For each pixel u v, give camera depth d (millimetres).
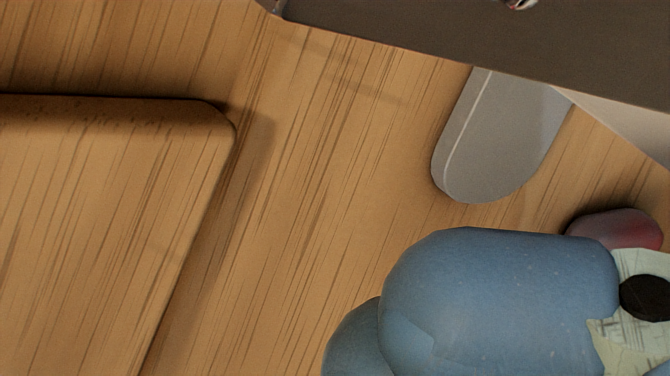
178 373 311
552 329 130
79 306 268
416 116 305
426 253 133
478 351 130
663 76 175
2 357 265
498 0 152
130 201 261
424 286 131
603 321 130
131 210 262
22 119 241
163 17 258
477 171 318
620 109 227
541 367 131
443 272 131
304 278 315
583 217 351
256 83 278
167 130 257
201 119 263
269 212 299
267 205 297
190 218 271
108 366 281
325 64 284
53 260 259
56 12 245
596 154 344
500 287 130
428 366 131
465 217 332
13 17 241
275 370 327
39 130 242
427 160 315
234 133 266
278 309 317
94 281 267
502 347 130
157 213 266
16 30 243
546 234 137
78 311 269
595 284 131
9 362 267
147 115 257
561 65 164
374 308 146
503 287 130
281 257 308
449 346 130
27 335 265
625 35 167
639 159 354
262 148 288
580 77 167
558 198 346
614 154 348
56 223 254
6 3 239
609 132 342
